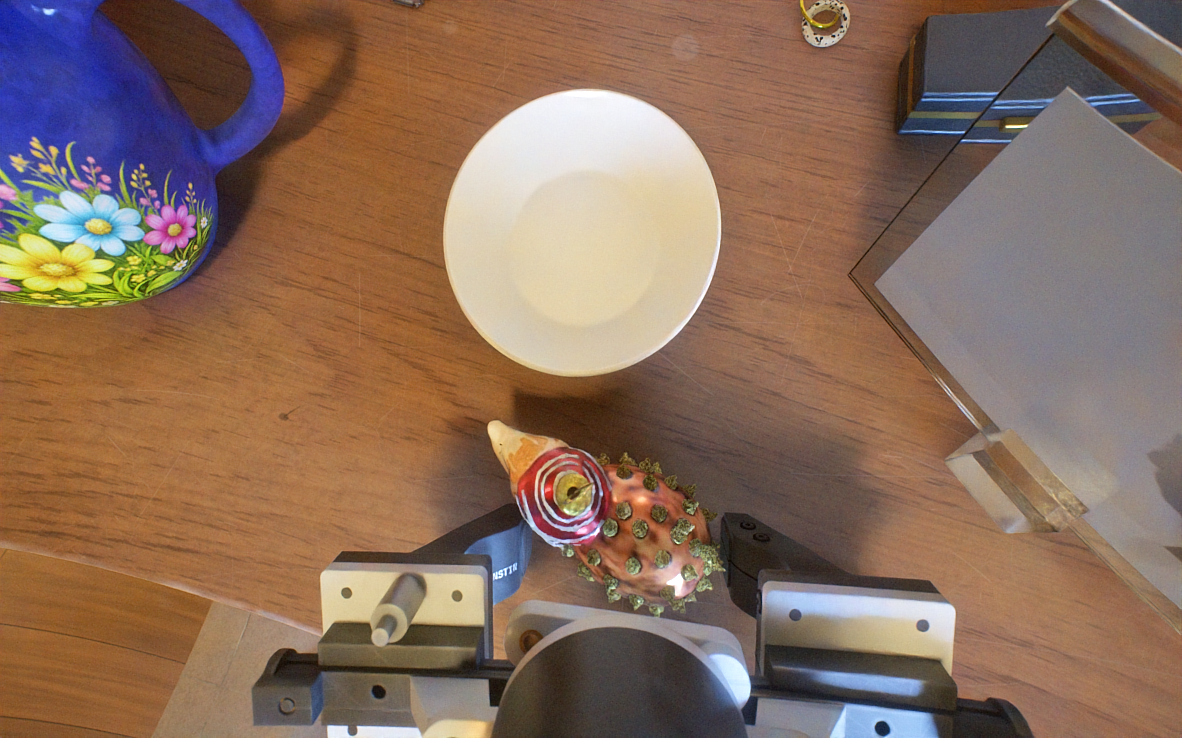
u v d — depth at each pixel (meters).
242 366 0.279
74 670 1.189
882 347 0.262
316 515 0.262
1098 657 0.234
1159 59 0.136
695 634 0.145
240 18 0.223
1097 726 0.230
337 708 0.163
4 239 0.212
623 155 0.274
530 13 0.308
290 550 0.260
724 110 0.290
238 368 0.278
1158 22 0.256
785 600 0.160
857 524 0.247
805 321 0.266
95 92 0.214
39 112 0.203
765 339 0.266
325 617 0.170
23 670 1.196
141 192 0.230
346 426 0.270
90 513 0.269
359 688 0.162
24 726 1.177
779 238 0.275
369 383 0.273
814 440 0.255
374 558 0.173
